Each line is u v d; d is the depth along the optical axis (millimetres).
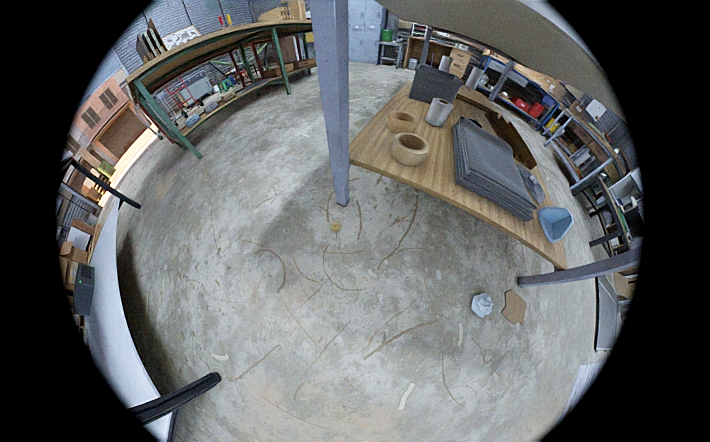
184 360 234
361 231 502
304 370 297
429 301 387
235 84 2351
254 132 859
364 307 389
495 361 251
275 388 257
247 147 770
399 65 2245
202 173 688
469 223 510
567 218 188
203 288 390
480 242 470
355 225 513
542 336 232
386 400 246
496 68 1172
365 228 507
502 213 287
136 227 504
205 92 2076
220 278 414
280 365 298
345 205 547
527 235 253
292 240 488
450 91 486
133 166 1126
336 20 88
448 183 328
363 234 497
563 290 295
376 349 330
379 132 429
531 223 270
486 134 374
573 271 151
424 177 336
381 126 448
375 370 298
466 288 395
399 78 1621
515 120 1411
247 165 684
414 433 164
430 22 201
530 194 324
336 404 243
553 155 1045
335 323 368
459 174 315
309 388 268
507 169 305
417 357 309
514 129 524
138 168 994
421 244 476
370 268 443
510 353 249
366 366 306
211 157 762
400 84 1420
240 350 306
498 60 1027
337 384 278
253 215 536
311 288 415
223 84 1899
